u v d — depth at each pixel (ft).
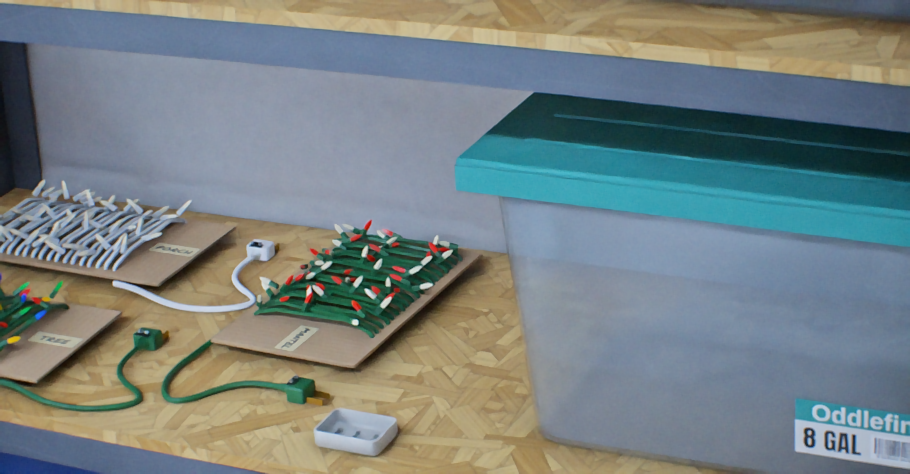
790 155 5.443
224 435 6.068
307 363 6.456
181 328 6.721
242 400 6.258
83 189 7.789
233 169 7.472
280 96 7.270
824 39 4.915
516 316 6.676
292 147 7.332
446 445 5.952
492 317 6.678
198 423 6.141
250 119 7.358
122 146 7.636
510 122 5.759
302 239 7.309
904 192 5.187
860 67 4.746
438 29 5.156
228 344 6.495
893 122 4.762
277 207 7.458
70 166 7.772
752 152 5.475
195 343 6.618
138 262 7.067
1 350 6.461
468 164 5.533
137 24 5.513
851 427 5.482
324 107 7.214
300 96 7.236
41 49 7.616
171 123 7.505
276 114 7.305
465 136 7.032
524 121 5.760
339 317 6.498
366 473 5.832
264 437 6.047
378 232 7.039
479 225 7.146
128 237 7.168
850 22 5.020
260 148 7.389
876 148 5.437
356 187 7.289
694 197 5.301
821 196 5.191
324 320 6.593
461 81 5.183
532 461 5.845
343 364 6.326
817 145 5.496
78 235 7.189
